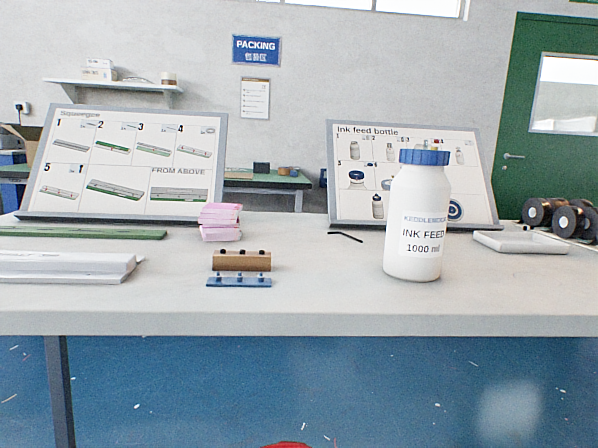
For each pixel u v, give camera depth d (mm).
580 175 3491
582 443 1500
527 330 545
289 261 715
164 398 1631
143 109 1049
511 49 3190
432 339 2243
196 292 554
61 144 985
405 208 622
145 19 2912
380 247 842
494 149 3368
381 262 737
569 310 559
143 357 1917
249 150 3188
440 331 533
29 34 2866
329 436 1469
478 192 1077
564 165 3457
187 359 1920
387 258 664
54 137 990
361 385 1786
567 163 3455
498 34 3160
